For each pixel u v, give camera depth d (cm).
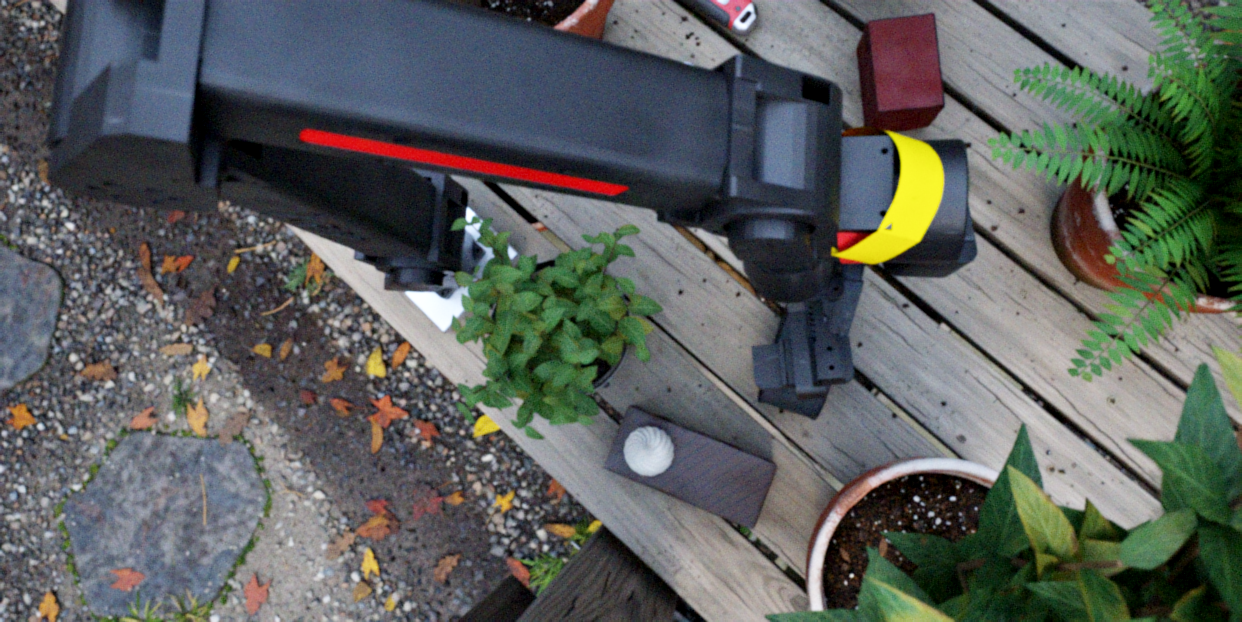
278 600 148.7
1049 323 60.6
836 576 49.2
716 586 61.6
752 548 61.6
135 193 29.3
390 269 55.3
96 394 159.0
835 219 32.7
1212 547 25.0
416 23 25.9
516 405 65.4
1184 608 26.3
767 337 63.4
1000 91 63.2
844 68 65.1
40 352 161.1
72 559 155.0
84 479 156.6
